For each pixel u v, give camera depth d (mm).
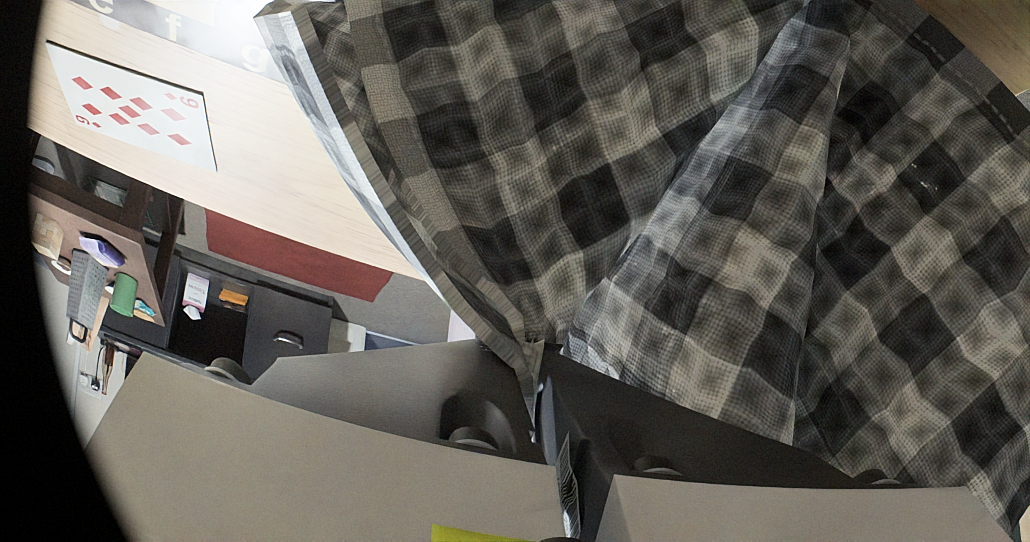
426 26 123
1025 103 1662
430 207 112
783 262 133
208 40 146
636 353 133
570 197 128
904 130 160
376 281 2297
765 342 128
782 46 155
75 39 133
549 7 133
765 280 131
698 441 82
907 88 164
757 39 136
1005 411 133
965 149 154
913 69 165
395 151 112
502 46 129
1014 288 141
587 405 87
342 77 113
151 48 150
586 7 135
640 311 136
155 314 1361
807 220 137
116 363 1693
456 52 125
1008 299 140
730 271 132
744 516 59
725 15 135
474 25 128
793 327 132
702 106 133
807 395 147
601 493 61
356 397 58
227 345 2190
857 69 171
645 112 130
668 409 96
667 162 132
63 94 152
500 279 119
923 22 165
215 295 2220
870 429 136
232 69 170
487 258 119
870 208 156
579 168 128
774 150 140
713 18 134
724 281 131
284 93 185
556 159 128
